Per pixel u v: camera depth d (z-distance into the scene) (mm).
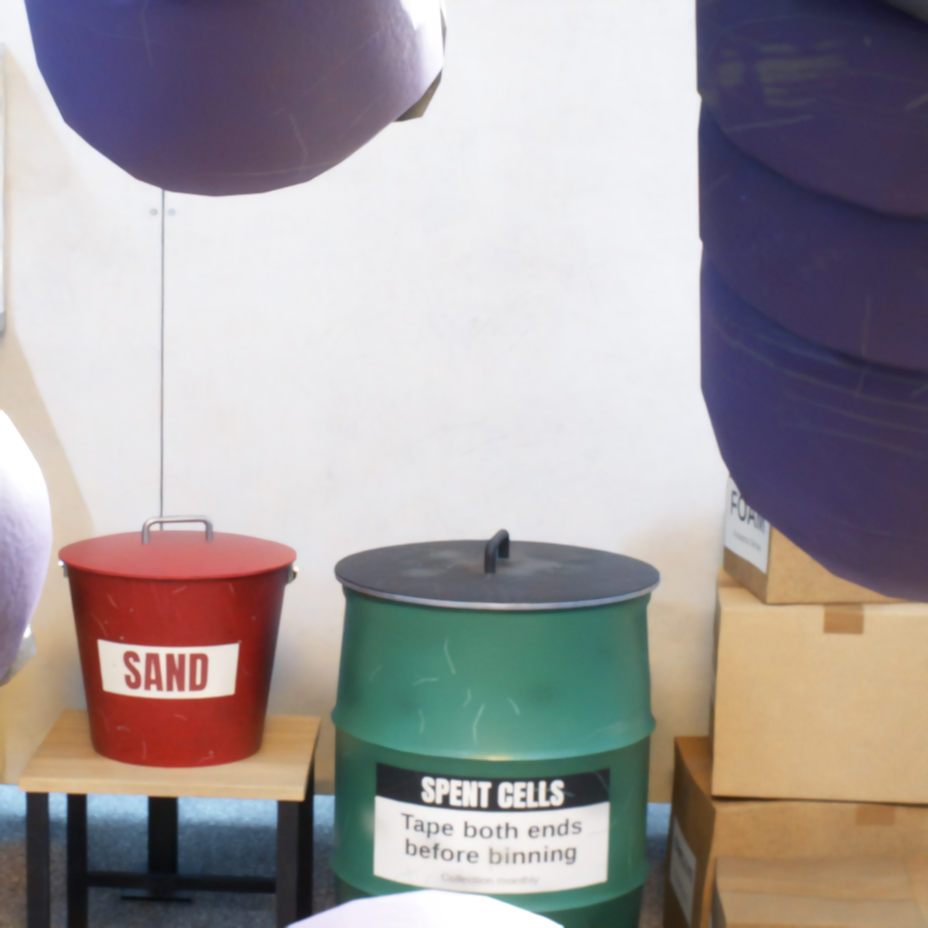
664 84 3293
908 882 2824
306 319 3365
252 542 3069
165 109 113
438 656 2798
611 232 3319
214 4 109
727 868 2884
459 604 2770
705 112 85
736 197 82
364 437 3375
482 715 2785
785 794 2973
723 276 85
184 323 3379
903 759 2944
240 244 3362
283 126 114
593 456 3352
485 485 3368
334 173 3341
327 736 3423
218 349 3379
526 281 3335
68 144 3367
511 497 3367
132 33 111
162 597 2915
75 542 3101
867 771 2953
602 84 3300
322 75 113
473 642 2785
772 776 2973
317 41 112
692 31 3283
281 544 3094
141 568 2920
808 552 89
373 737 2853
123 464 3406
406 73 117
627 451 3348
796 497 87
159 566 2923
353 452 3378
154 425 3397
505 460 3363
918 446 82
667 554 3358
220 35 110
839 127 76
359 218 3345
